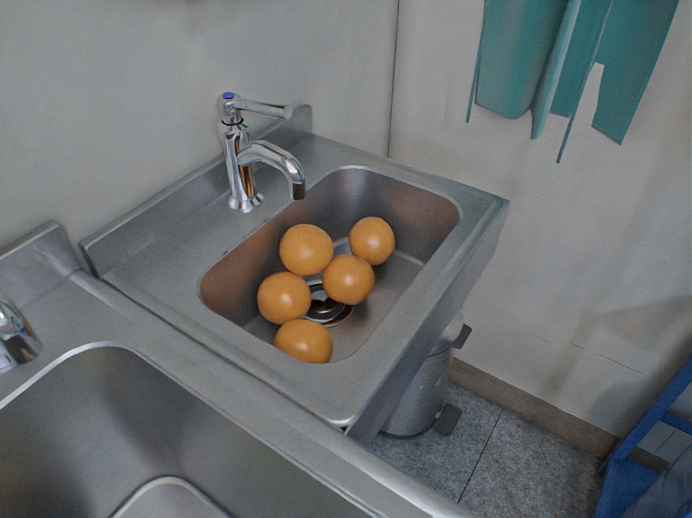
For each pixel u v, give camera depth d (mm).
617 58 733
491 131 923
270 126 694
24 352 311
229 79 607
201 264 551
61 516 484
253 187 617
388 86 972
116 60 471
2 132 408
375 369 446
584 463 1262
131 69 488
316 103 785
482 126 927
